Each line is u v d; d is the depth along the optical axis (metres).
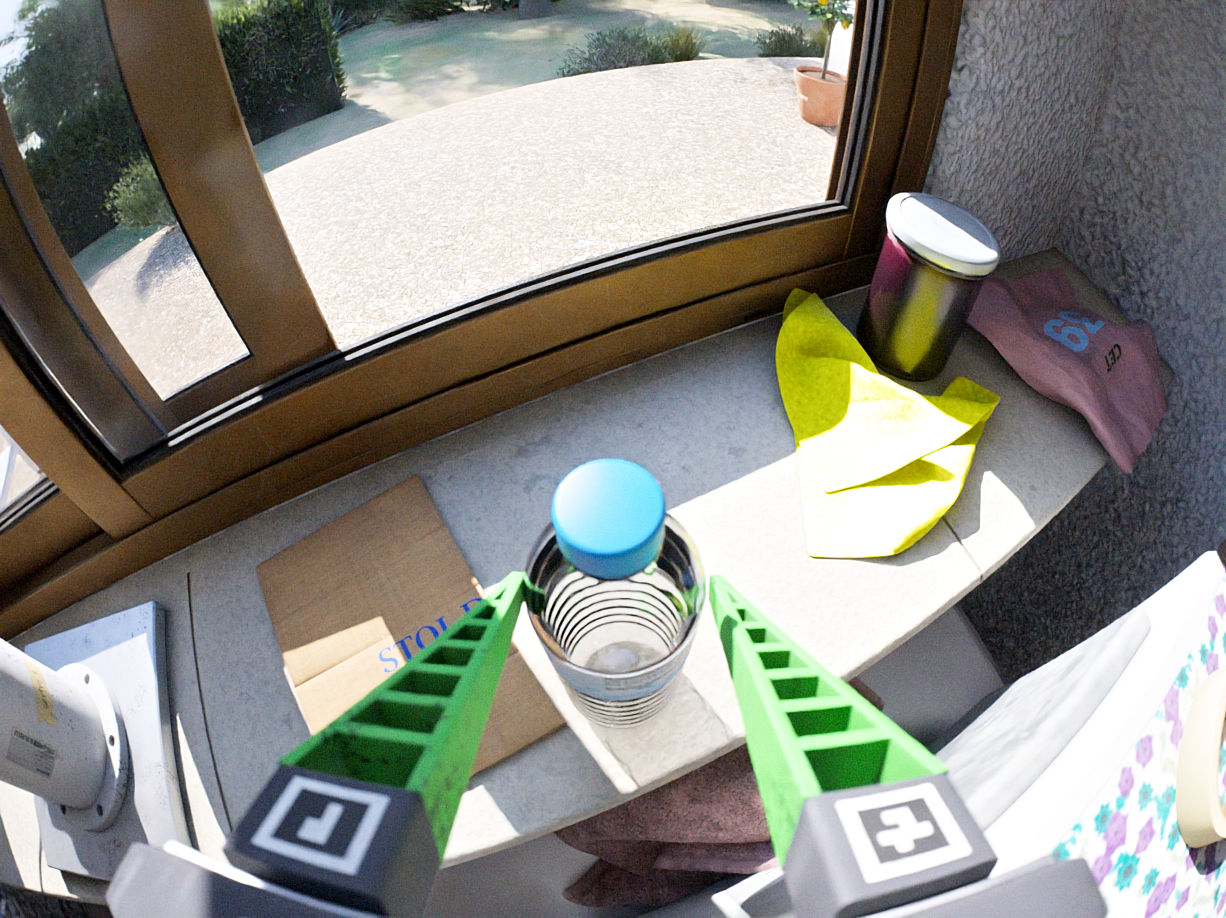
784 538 0.320
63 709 0.195
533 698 0.272
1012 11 0.219
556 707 0.273
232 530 0.338
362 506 0.340
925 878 0.050
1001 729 0.224
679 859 0.296
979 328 0.389
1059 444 0.346
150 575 0.318
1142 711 0.137
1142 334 0.335
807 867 0.064
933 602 0.290
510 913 0.322
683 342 0.407
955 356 0.399
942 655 0.413
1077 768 0.136
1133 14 0.195
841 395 0.367
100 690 0.242
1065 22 0.228
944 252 0.286
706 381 0.389
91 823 0.186
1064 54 0.260
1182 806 0.098
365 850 0.059
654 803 0.287
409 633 0.293
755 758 0.102
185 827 0.217
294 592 0.308
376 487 0.353
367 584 0.310
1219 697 0.105
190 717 0.262
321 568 0.317
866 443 0.349
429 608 0.302
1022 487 0.328
